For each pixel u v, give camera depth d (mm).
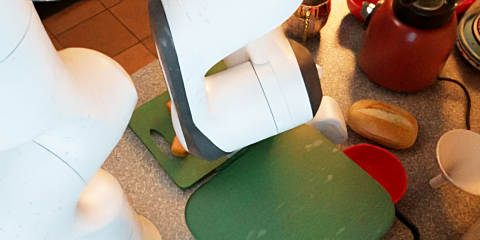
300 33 948
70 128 373
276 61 499
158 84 903
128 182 783
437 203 759
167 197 767
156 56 2142
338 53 946
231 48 352
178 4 324
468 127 836
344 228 529
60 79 331
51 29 2242
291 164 576
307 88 492
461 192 770
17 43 263
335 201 548
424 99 878
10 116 290
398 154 811
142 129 831
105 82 427
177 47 351
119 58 2135
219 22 317
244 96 489
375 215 538
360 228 529
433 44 785
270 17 321
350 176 566
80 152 409
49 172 389
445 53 807
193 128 475
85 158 416
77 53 435
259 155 583
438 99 878
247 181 563
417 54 795
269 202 547
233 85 495
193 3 310
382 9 822
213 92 494
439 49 794
